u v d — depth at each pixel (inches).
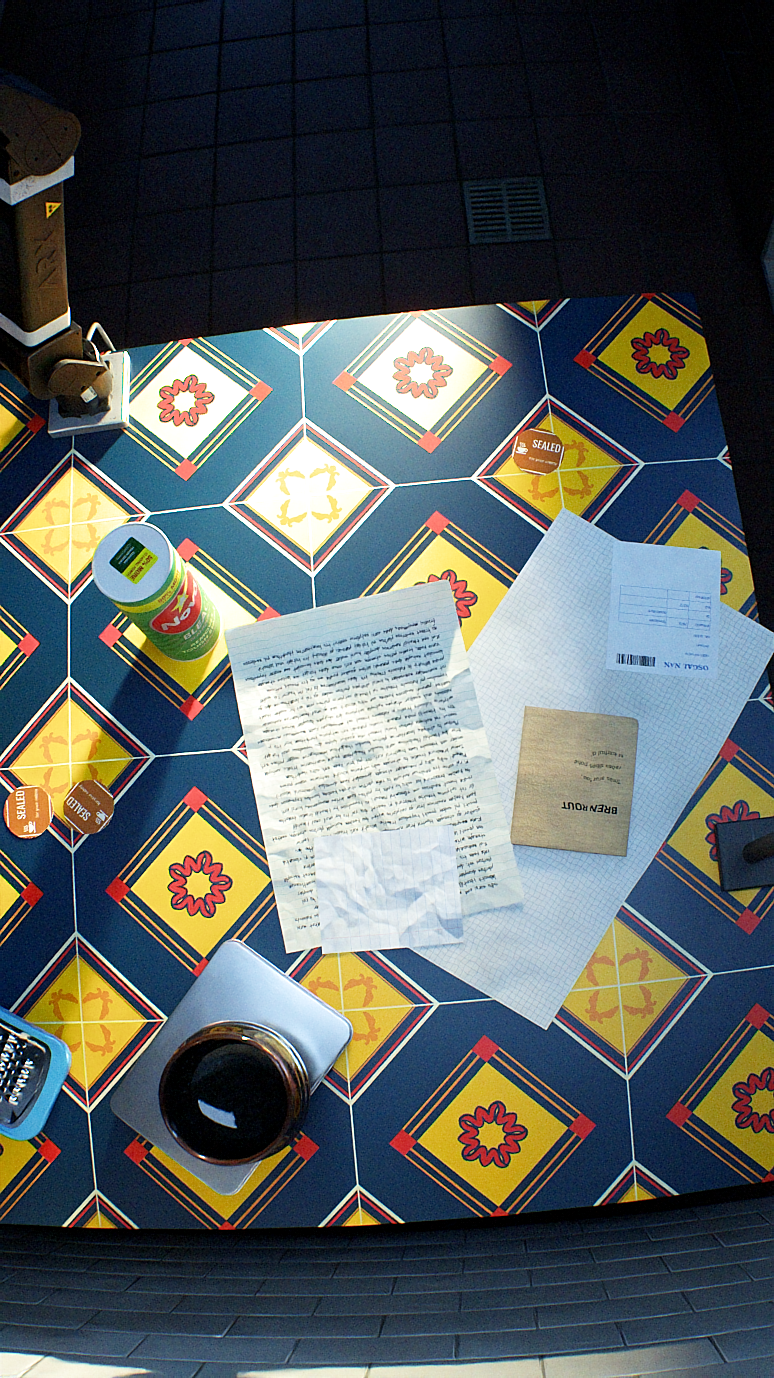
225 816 39.21
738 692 39.16
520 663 39.89
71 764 40.00
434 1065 36.73
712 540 40.60
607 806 38.29
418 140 80.31
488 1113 36.23
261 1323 40.48
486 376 42.74
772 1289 39.12
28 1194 36.24
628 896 37.72
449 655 40.10
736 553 40.43
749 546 70.87
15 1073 36.73
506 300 76.23
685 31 82.17
